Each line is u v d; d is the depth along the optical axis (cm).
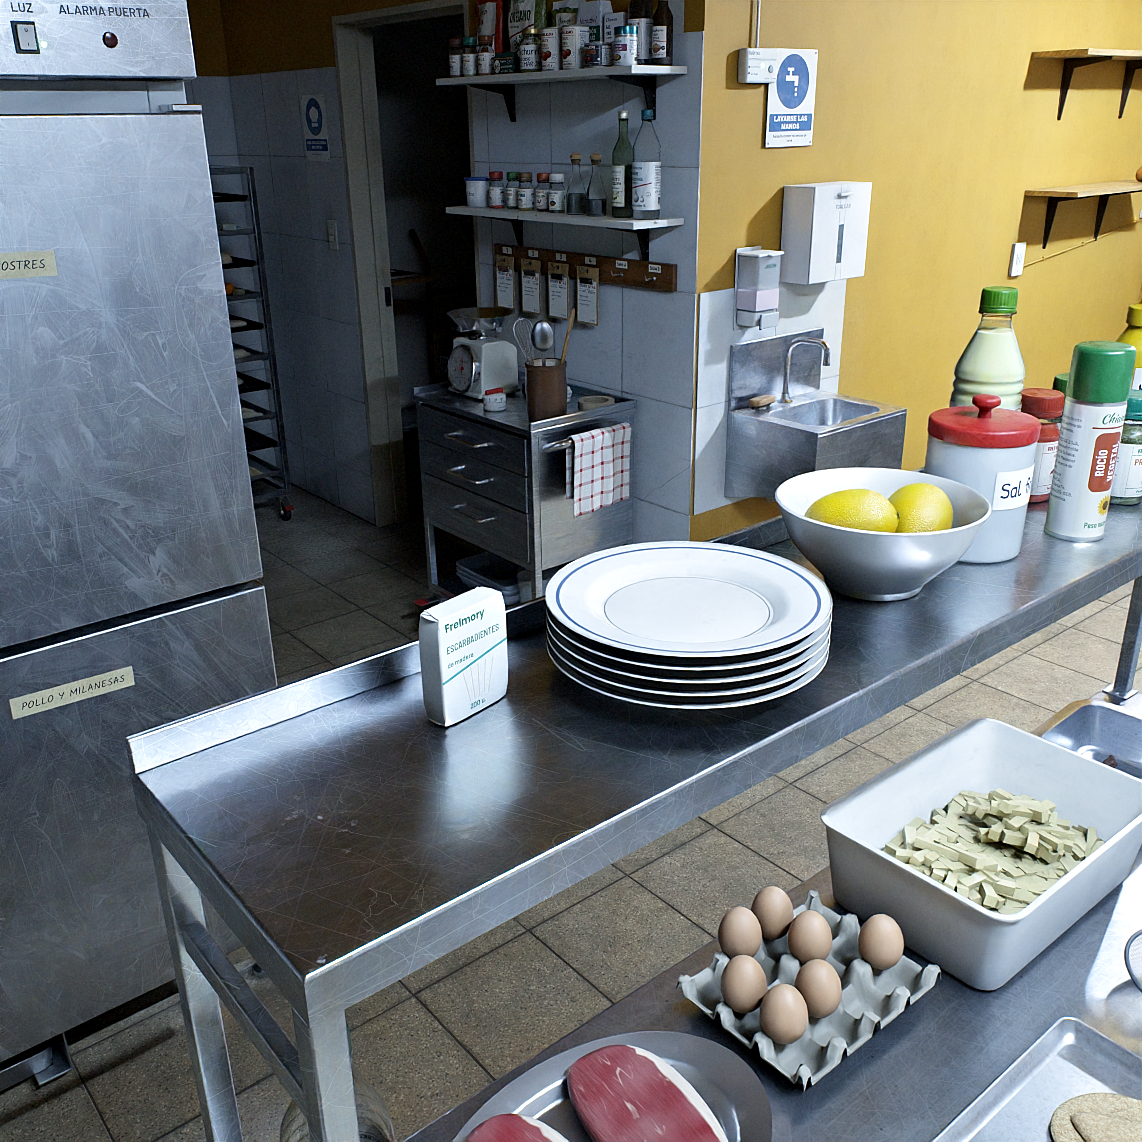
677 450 328.9
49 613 171.9
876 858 111.3
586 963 235.7
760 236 317.3
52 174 154.7
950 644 81.8
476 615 71.1
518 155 351.5
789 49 302.1
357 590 426.2
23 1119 201.3
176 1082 208.4
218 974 65.3
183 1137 197.1
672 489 335.0
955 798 131.1
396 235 570.0
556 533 330.4
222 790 65.4
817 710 72.9
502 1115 91.6
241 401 508.6
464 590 378.7
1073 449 98.3
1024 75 377.3
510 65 318.2
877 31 324.0
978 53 357.6
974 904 102.8
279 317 516.2
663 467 335.6
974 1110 93.1
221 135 499.4
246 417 478.9
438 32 552.7
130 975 199.8
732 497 341.9
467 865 58.4
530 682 77.3
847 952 112.1
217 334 176.1
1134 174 445.3
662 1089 93.0
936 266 376.7
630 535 351.1
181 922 69.1
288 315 508.4
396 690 76.5
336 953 52.4
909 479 96.1
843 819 119.4
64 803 182.4
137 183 162.1
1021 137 386.9
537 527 324.8
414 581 433.6
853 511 86.4
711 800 67.6
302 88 446.0
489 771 66.8
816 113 317.5
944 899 105.8
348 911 55.2
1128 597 407.7
